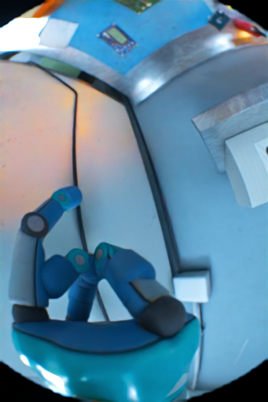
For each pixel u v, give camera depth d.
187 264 0.301
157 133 0.382
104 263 0.053
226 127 0.088
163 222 0.363
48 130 0.186
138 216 0.290
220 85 0.222
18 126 0.140
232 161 0.117
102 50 0.211
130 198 0.291
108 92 0.480
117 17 0.094
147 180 0.372
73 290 0.059
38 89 0.178
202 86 0.261
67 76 0.264
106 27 0.127
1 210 0.103
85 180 0.219
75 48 0.176
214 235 0.261
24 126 0.149
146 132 0.413
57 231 0.155
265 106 0.051
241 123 0.081
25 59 0.348
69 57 0.201
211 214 0.271
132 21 0.115
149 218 0.317
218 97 0.236
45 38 0.093
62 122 0.214
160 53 0.245
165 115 0.360
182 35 0.158
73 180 0.193
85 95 0.298
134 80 0.357
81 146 0.235
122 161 0.316
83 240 0.170
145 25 0.131
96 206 0.218
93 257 0.062
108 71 0.299
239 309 0.165
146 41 0.195
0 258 0.083
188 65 0.261
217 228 0.258
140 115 0.434
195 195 0.301
